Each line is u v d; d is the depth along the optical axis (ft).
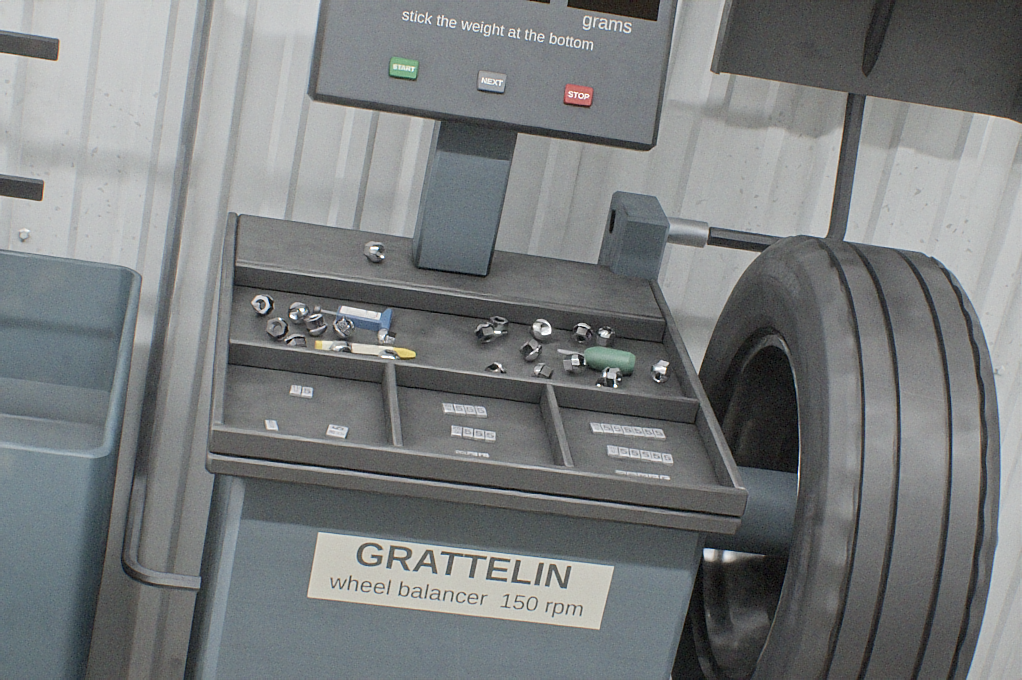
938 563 6.773
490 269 8.148
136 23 8.450
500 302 7.977
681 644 8.165
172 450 9.160
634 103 7.850
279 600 6.893
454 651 7.046
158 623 9.511
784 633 6.881
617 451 7.098
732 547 7.622
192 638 8.524
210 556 7.792
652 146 7.890
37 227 8.752
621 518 6.796
